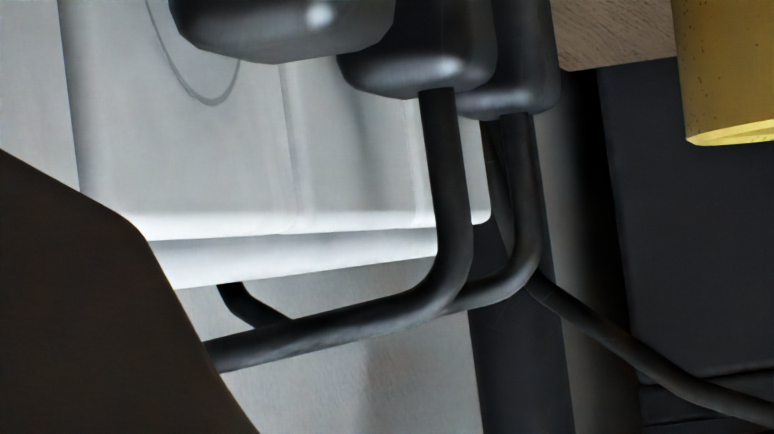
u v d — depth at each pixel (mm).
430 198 402
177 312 97
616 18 1009
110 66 226
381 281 777
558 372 675
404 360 798
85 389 90
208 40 245
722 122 308
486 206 469
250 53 254
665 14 1019
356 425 705
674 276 1329
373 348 748
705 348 1325
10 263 102
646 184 1333
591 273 1471
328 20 242
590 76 1662
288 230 310
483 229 673
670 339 1330
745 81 303
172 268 269
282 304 632
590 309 647
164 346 94
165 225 239
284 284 638
